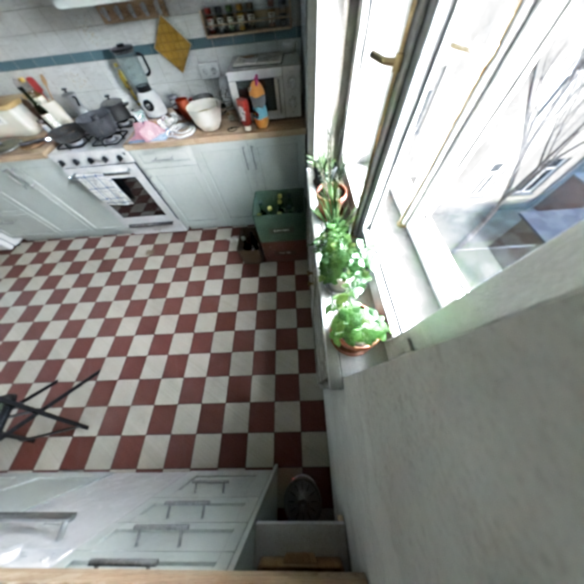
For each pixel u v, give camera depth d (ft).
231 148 4.765
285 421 4.179
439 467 0.504
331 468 3.465
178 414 4.381
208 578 1.350
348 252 1.509
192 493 2.798
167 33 4.300
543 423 0.274
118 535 2.039
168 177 5.384
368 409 1.083
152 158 4.940
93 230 6.988
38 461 4.134
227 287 5.941
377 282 1.895
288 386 4.504
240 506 2.491
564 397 0.249
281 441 4.017
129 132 5.065
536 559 0.292
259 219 4.725
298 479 3.472
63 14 4.128
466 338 0.396
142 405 4.525
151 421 4.350
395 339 1.575
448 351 0.448
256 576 1.354
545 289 0.583
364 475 1.250
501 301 0.715
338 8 2.019
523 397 0.297
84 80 4.993
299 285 5.800
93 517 2.327
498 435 0.340
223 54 4.675
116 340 5.348
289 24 4.288
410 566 0.695
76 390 4.782
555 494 0.265
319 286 2.332
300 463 3.827
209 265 6.406
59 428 4.407
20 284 6.566
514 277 0.666
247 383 4.594
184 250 6.809
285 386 4.508
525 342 0.290
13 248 7.472
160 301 5.861
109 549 1.820
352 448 1.571
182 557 1.706
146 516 2.299
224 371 4.761
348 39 2.200
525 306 0.638
